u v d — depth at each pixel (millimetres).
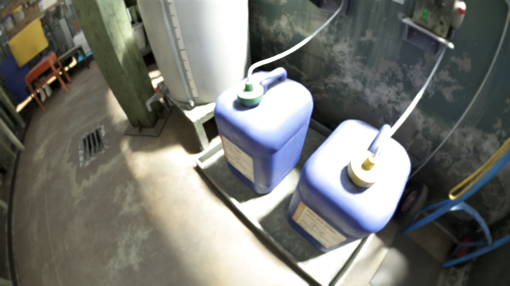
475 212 278
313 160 417
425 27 275
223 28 641
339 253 576
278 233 661
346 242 410
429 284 366
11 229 515
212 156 926
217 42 667
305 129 645
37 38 1315
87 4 487
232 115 530
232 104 542
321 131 956
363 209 317
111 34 635
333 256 572
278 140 511
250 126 497
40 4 1097
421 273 418
